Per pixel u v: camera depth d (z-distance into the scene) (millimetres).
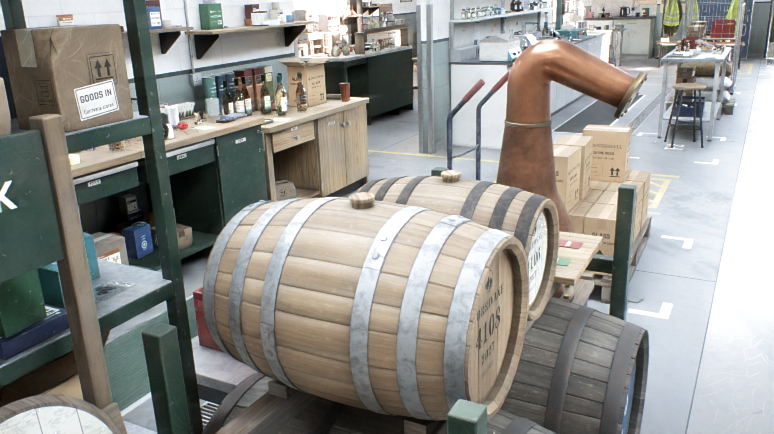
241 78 5106
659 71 13207
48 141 1211
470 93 3221
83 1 4194
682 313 3611
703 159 6668
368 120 8958
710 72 8827
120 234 4318
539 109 2573
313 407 1656
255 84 5425
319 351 1277
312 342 1278
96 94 1435
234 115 4705
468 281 1194
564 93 9215
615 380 1886
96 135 1436
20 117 1431
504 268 1386
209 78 4971
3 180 1156
